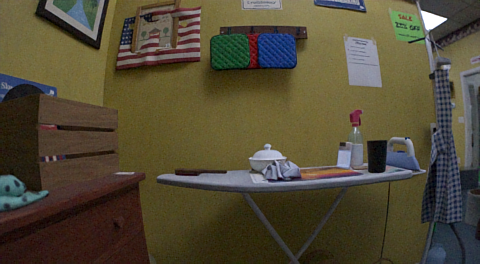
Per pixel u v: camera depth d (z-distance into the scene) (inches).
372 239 43.31
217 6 45.83
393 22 43.92
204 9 45.94
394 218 43.14
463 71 111.35
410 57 43.63
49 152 15.40
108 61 46.74
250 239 44.60
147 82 46.15
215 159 45.21
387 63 43.93
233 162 45.05
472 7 77.06
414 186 43.04
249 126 45.05
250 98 45.14
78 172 19.51
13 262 7.59
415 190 43.00
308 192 44.29
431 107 43.14
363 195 43.70
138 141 45.99
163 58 45.31
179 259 45.16
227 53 43.41
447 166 34.48
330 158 44.23
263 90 45.06
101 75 45.33
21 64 21.92
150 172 45.75
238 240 44.70
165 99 45.88
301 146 44.54
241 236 44.70
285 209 44.43
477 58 94.31
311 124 44.53
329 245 43.80
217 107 45.38
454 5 83.23
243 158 44.99
